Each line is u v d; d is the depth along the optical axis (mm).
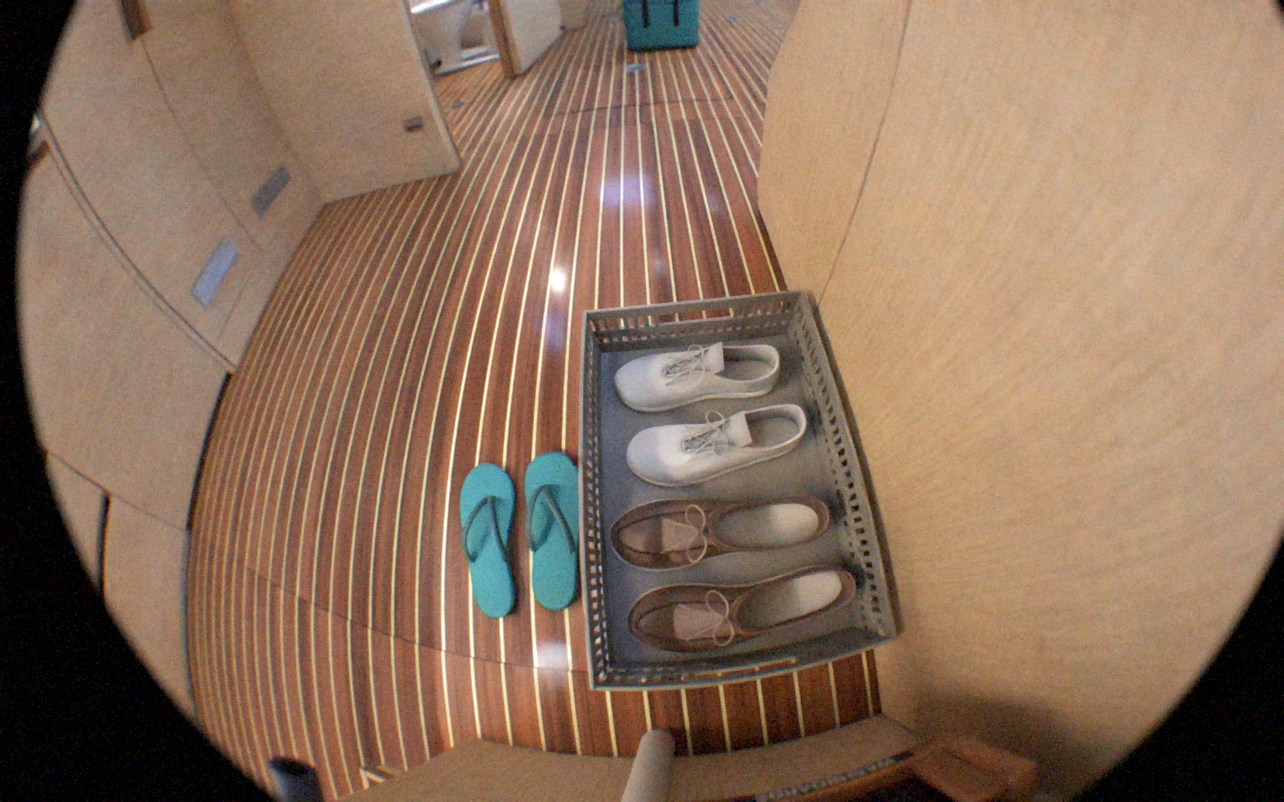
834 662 339
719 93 1376
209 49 434
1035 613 129
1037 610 128
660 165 1063
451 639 354
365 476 513
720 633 342
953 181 263
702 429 528
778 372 594
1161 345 90
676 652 353
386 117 920
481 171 1102
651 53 1724
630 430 592
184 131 422
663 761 205
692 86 1425
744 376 627
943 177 275
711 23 2118
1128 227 111
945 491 274
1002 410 216
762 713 298
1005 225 212
